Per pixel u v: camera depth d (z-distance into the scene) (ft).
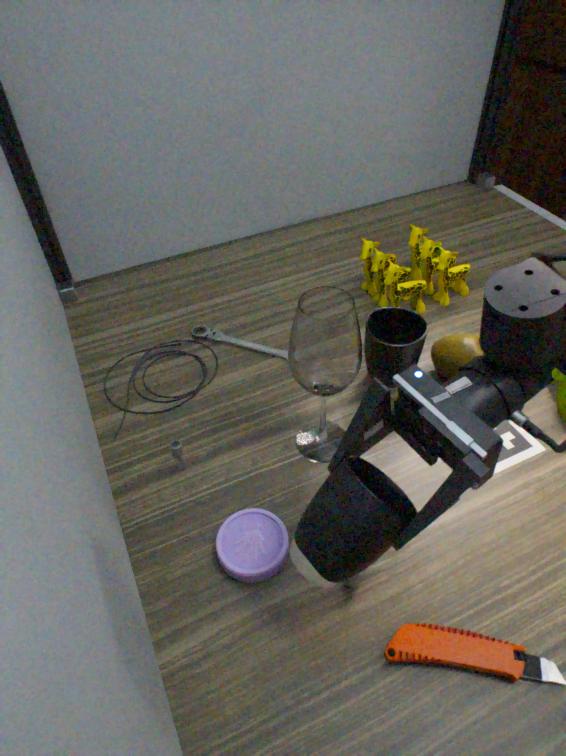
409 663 1.636
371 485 1.624
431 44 3.173
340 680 1.609
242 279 3.152
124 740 0.862
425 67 3.255
